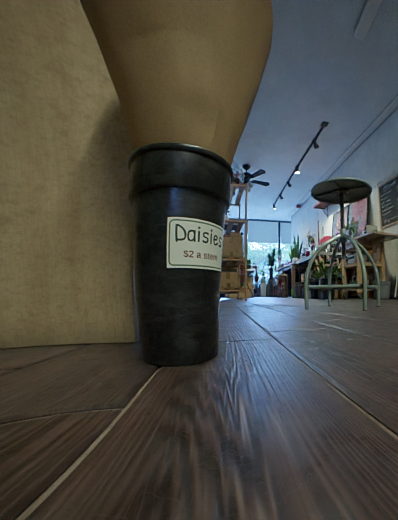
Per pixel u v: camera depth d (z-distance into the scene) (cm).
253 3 23.6
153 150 21.5
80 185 32.5
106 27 19.9
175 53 20.0
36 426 11.7
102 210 33.7
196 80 21.2
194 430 12.3
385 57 226.2
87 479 8.2
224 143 26.0
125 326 35.5
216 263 27.6
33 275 31.0
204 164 23.7
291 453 10.6
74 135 32.0
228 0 21.3
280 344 38.1
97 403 14.5
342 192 122.5
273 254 758.7
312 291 376.2
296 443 11.4
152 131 21.7
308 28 200.7
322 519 6.8
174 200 22.7
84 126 32.4
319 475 9.0
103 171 33.4
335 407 15.5
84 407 13.9
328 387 19.2
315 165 476.8
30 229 30.8
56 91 31.4
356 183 114.1
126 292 35.4
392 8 190.5
